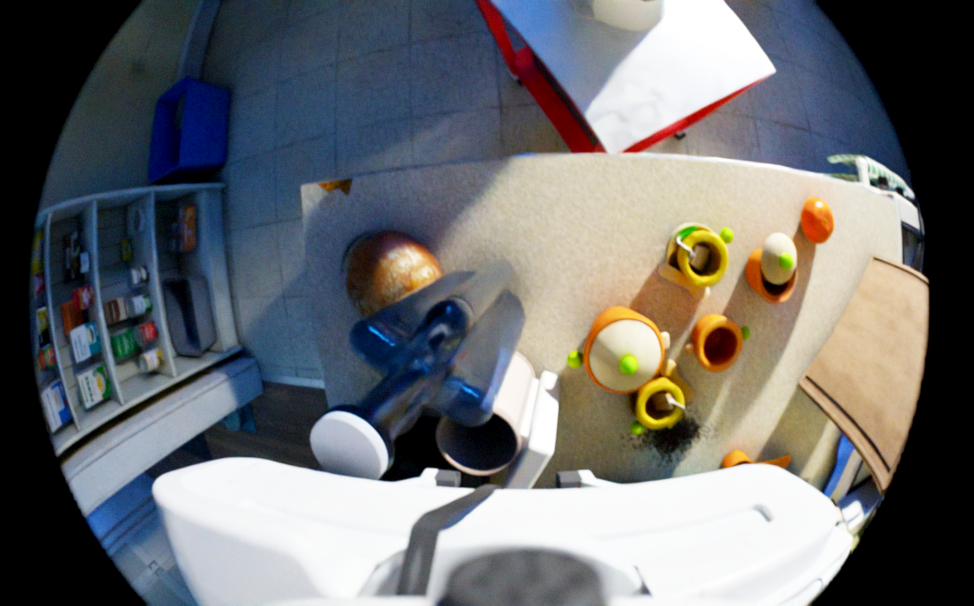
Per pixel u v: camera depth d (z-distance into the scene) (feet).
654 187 1.221
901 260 0.938
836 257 1.077
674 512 0.291
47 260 1.689
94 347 2.741
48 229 1.630
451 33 3.965
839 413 0.856
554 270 1.349
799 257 1.131
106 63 2.123
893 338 0.678
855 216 1.006
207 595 0.177
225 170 4.955
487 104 4.089
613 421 1.413
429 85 4.160
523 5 1.644
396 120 4.322
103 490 2.022
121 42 2.234
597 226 1.289
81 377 2.427
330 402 1.653
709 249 1.151
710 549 0.206
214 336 4.986
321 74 4.369
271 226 4.944
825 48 2.612
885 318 0.775
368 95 4.319
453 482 0.504
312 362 5.225
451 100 4.154
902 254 0.929
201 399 4.217
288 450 5.738
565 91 1.743
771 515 0.227
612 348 1.092
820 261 1.105
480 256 1.390
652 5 1.321
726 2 3.052
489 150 4.198
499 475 1.557
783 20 2.798
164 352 3.969
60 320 2.398
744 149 3.559
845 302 1.095
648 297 1.300
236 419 5.505
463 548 0.199
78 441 2.199
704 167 1.164
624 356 1.077
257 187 4.881
